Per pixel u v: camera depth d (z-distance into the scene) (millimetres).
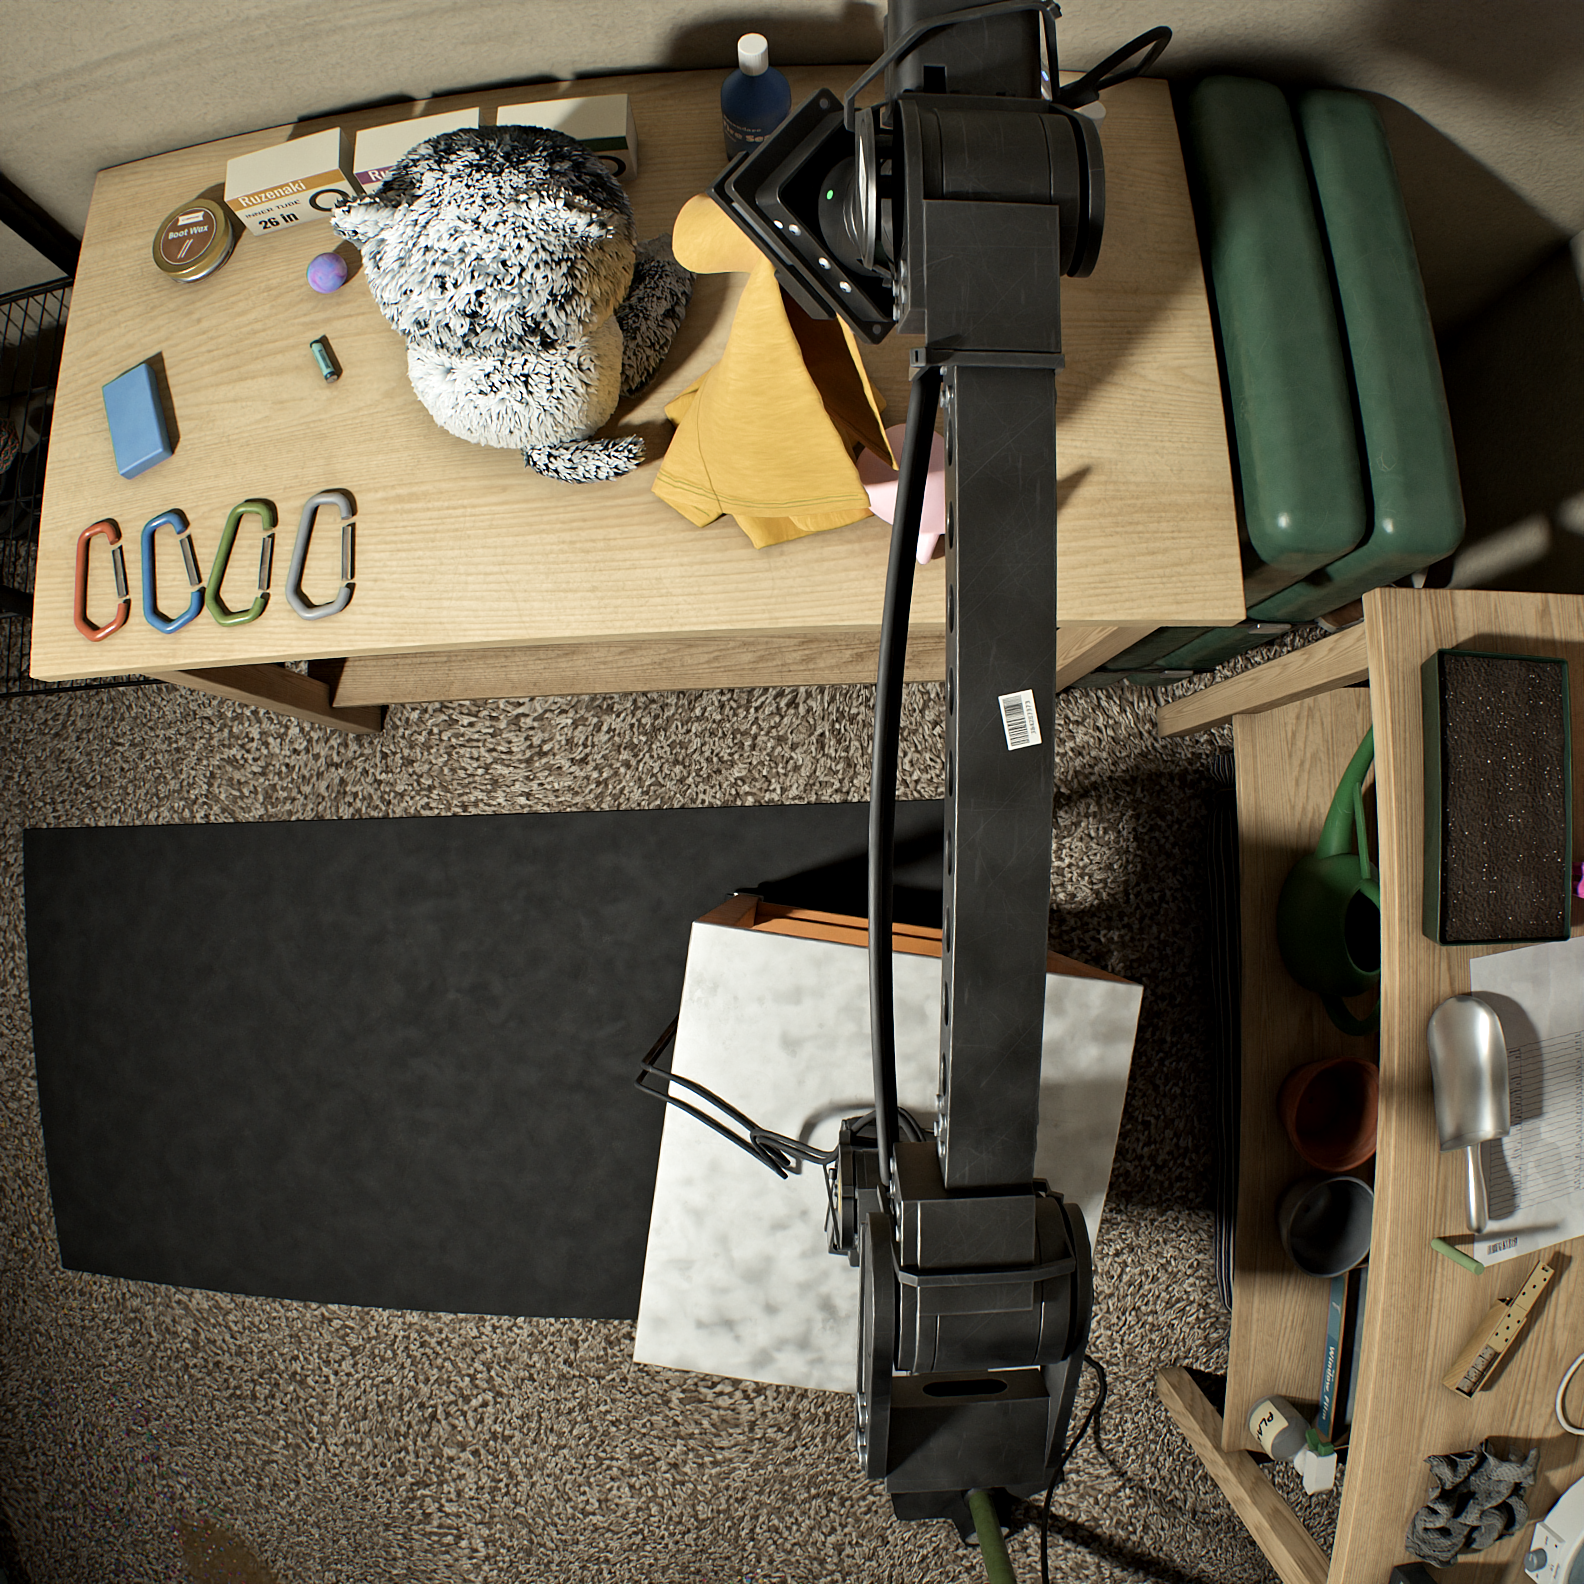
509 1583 1732
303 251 967
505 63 940
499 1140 1766
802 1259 987
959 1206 424
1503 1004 984
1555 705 961
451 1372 1752
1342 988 1340
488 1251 1757
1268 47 907
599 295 758
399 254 709
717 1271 987
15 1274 1754
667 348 935
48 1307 1752
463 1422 1747
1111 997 998
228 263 967
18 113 839
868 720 1800
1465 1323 970
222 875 1784
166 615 952
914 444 411
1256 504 938
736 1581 1733
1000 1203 424
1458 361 1515
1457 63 874
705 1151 992
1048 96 501
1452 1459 955
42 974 1776
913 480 417
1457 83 907
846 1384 981
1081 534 954
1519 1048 982
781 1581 1733
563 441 923
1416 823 993
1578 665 1000
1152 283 965
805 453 766
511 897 1783
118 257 969
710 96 974
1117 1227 1764
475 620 951
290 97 935
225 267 967
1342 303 931
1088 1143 992
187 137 962
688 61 965
